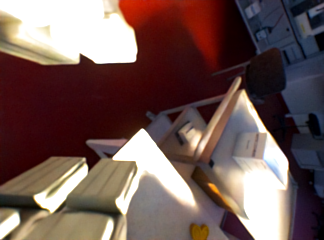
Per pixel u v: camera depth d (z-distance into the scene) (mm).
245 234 1950
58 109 1002
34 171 61
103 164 66
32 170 62
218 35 2448
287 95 3431
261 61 1546
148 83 1469
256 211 627
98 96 1170
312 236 3393
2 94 861
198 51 2049
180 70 1771
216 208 983
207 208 936
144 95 1419
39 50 51
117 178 55
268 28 2505
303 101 3315
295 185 891
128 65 1373
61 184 57
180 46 1846
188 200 367
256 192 654
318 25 2295
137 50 1460
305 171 3799
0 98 854
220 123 611
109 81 1242
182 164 880
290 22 2199
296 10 2191
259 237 599
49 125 960
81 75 1123
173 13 1876
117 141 495
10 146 844
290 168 3259
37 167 64
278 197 766
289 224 784
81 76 1121
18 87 906
